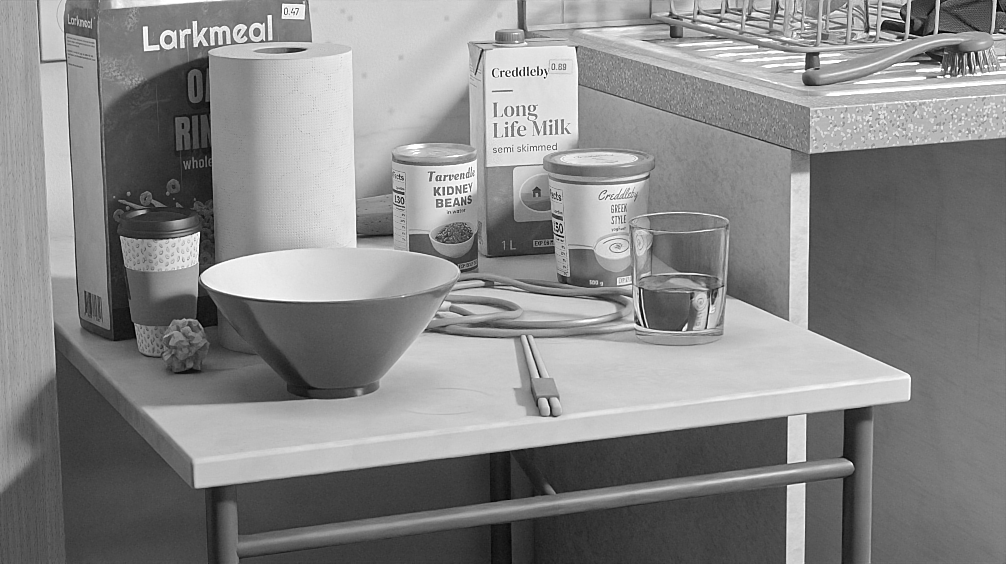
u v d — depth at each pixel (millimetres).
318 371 1787
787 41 2282
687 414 1796
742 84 2161
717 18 2478
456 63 2559
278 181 1910
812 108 2024
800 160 2066
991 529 2428
